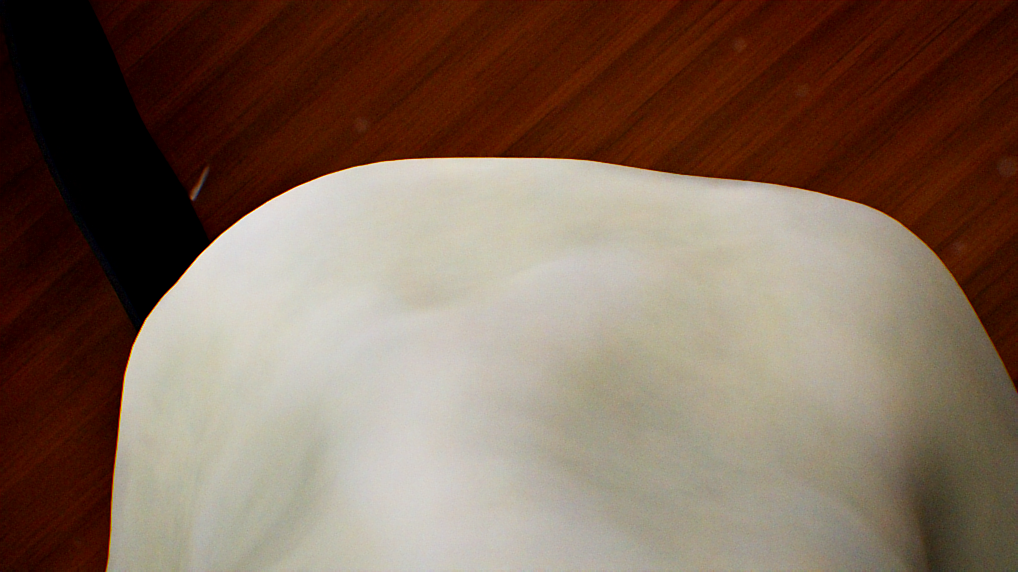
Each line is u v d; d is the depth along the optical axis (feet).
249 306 0.599
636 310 0.535
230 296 0.605
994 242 1.098
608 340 0.518
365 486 0.456
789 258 0.570
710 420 0.507
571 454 0.460
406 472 0.450
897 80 1.119
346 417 0.493
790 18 1.136
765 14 1.139
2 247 1.218
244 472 0.552
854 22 1.128
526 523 0.420
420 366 0.492
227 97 1.200
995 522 0.579
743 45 1.140
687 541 0.434
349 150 1.180
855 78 1.124
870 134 1.119
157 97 1.209
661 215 0.581
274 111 1.193
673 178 0.600
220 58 1.204
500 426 0.463
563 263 0.552
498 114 1.164
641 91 1.148
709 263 0.563
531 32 1.166
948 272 0.606
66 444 1.194
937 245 1.104
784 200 0.589
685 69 1.145
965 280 1.099
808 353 0.547
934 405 0.569
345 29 1.190
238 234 0.616
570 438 0.469
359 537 0.439
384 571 0.419
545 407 0.478
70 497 1.189
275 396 0.557
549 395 0.483
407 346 0.507
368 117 1.180
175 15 1.213
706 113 1.139
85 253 1.206
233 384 0.588
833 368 0.547
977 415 0.584
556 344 0.506
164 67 1.210
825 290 0.565
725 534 0.443
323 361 0.540
